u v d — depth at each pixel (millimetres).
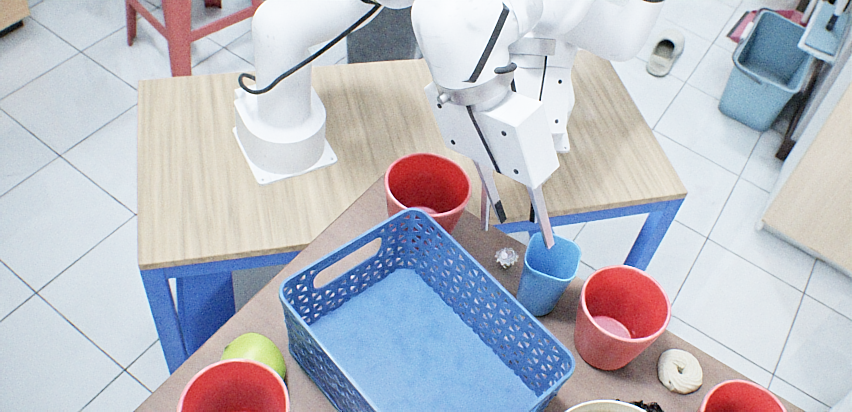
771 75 2683
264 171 1160
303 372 856
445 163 994
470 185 966
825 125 1830
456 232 1032
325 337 884
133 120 2038
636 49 1120
